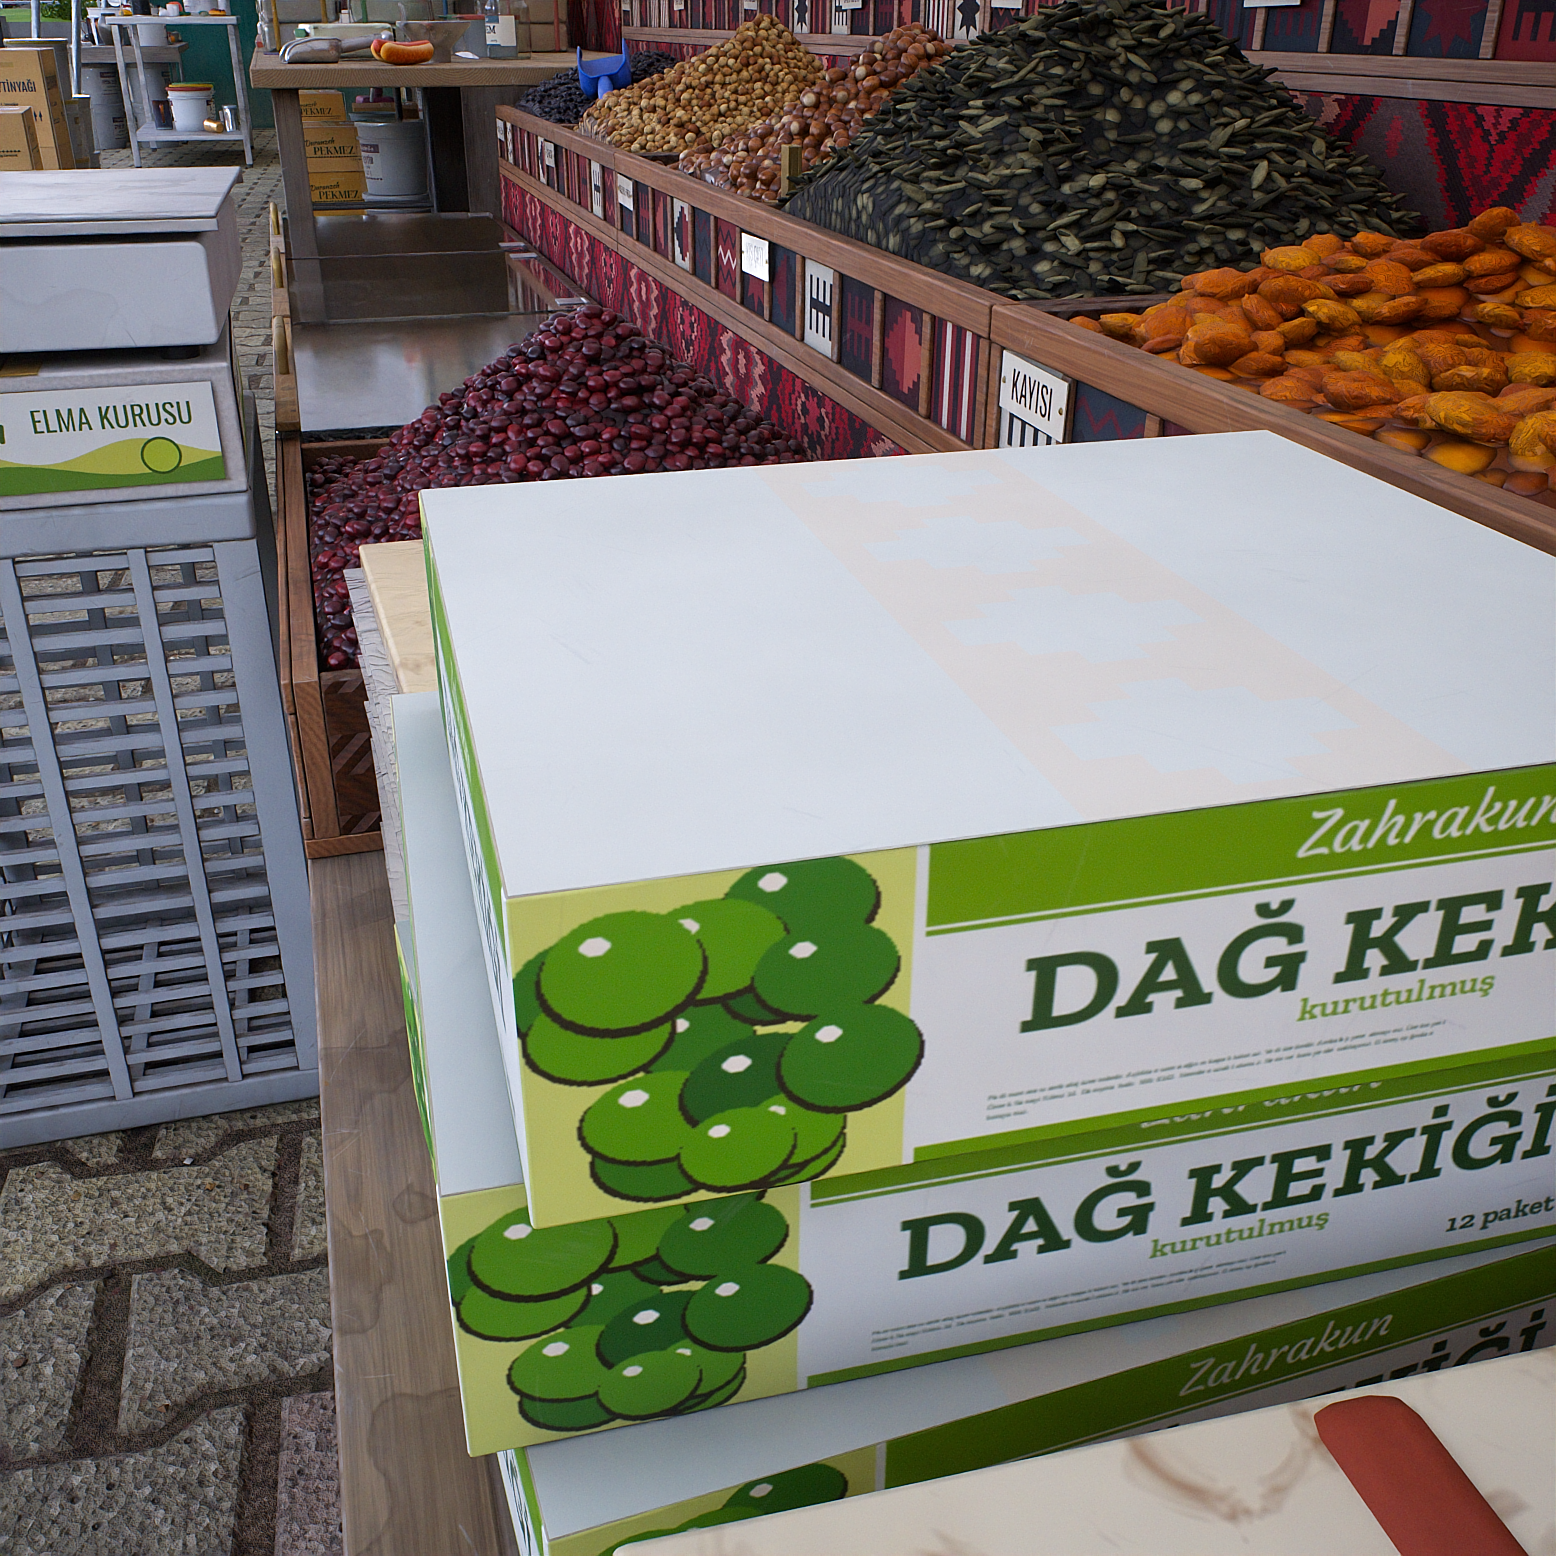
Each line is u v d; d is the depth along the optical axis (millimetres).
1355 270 793
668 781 302
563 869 271
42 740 1110
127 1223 1172
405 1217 621
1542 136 972
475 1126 324
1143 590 400
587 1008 276
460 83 2656
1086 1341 369
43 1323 1082
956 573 413
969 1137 313
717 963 279
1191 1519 274
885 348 1025
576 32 3956
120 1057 1237
